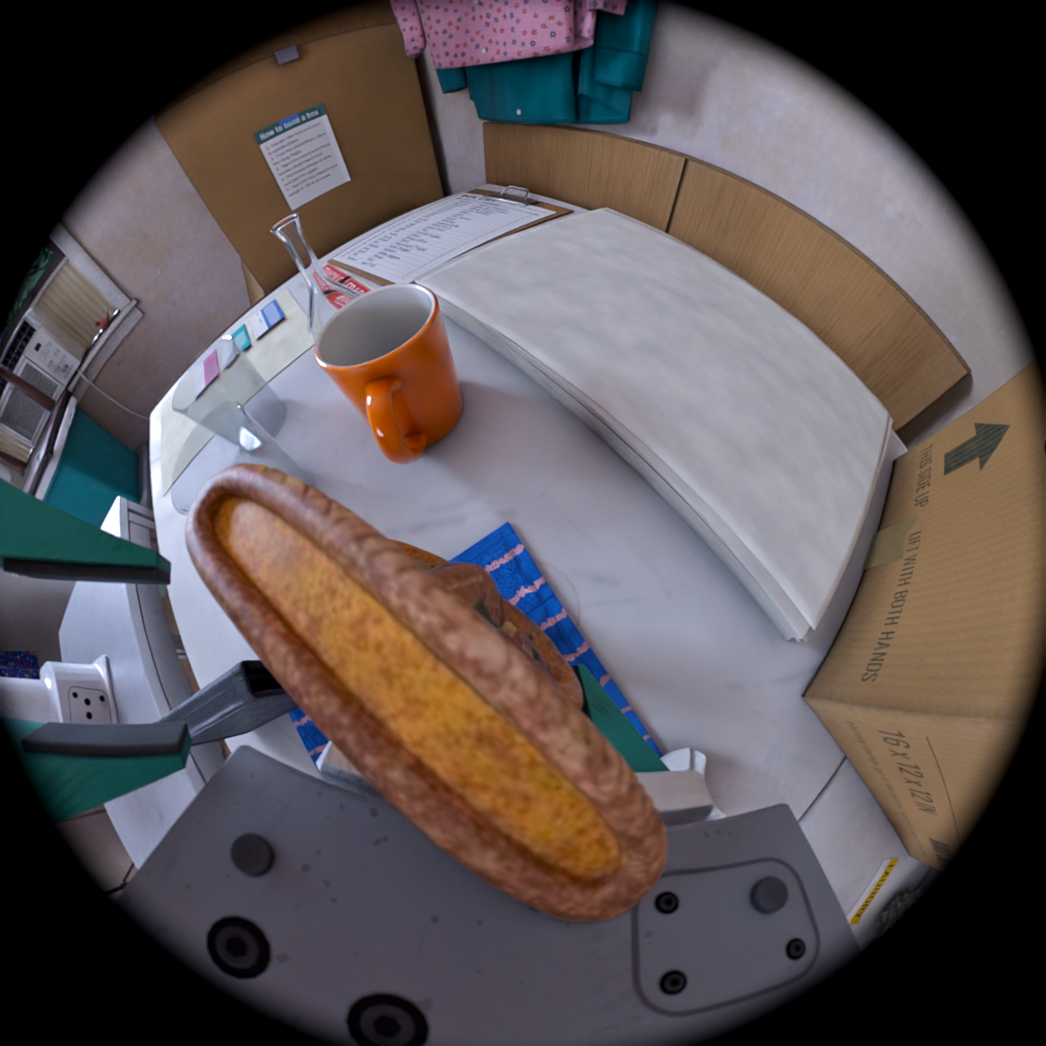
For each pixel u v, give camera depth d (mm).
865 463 184
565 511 217
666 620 192
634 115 216
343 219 490
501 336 232
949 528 99
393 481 232
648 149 244
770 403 203
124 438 728
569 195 400
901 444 216
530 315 236
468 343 268
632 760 60
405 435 214
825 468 185
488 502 222
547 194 425
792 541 172
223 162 200
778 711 165
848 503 175
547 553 210
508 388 249
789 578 165
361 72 185
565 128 284
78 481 421
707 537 194
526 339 228
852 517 172
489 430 238
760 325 230
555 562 208
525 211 351
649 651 188
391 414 154
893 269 140
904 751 78
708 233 301
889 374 219
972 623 56
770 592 164
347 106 248
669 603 195
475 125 369
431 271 271
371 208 509
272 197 337
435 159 477
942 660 67
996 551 52
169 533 238
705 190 249
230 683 105
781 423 197
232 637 204
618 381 212
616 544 208
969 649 52
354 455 241
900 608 120
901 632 109
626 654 188
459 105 328
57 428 320
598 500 218
